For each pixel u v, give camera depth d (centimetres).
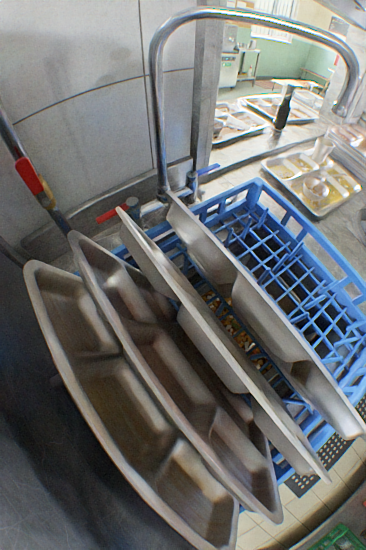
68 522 8.7
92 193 45.1
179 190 50.2
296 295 56.3
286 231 50.2
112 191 46.0
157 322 25.8
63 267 48.7
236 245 60.2
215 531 11.4
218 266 21.3
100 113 31.4
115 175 45.2
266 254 64.8
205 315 27.0
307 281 54.8
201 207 44.1
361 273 49.2
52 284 23.0
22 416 15.1
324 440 24.6
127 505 16.9
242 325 41.9
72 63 21.0
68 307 24.3
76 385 14.4
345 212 58.9
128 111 34.2
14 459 10.2
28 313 30.3
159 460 14.8
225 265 21.1
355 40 43.7
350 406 13.0
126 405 20.4
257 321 19.0
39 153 30.2
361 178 66.0
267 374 56.5
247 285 19.2
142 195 52.0
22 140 26.3
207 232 20.0
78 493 13.0
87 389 17.4
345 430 13.8
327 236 54.1
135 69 27.5
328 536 46.4
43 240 42.9
